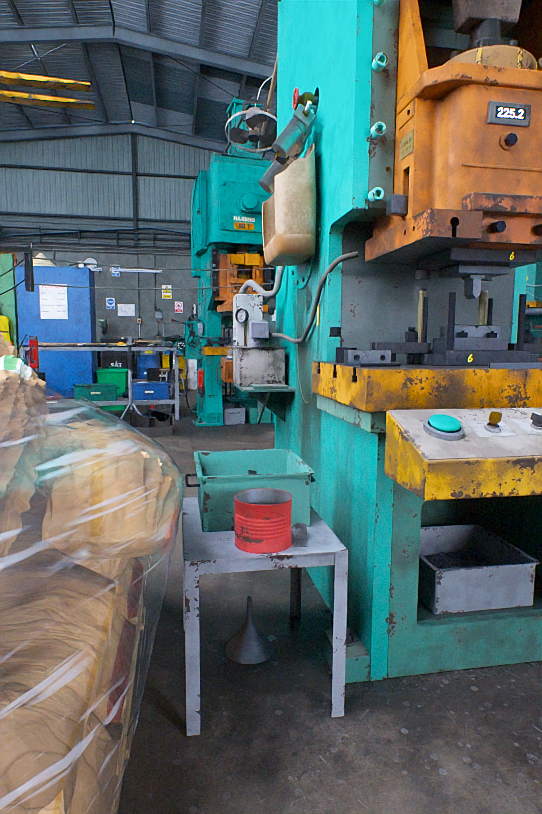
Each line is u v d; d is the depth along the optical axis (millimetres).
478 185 1272
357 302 1693
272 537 1148
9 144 12602
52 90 10813
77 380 6284
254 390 2106
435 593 1418
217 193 5239
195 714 1152
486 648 1401
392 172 1440
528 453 1012
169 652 1464
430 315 1744
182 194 13465
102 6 8546
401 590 1334
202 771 1061
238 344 2294
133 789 1017
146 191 13296
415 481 1006
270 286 5654
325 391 1532
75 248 13047
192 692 1145
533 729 1183
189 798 998
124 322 13466
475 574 1430
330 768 1071
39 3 8271
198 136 13131
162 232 13449
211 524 1273
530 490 1010
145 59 10052
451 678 1360
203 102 11480
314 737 1154
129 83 11134
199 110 11925
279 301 2443
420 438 1036
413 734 1165
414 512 1315
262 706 1251
